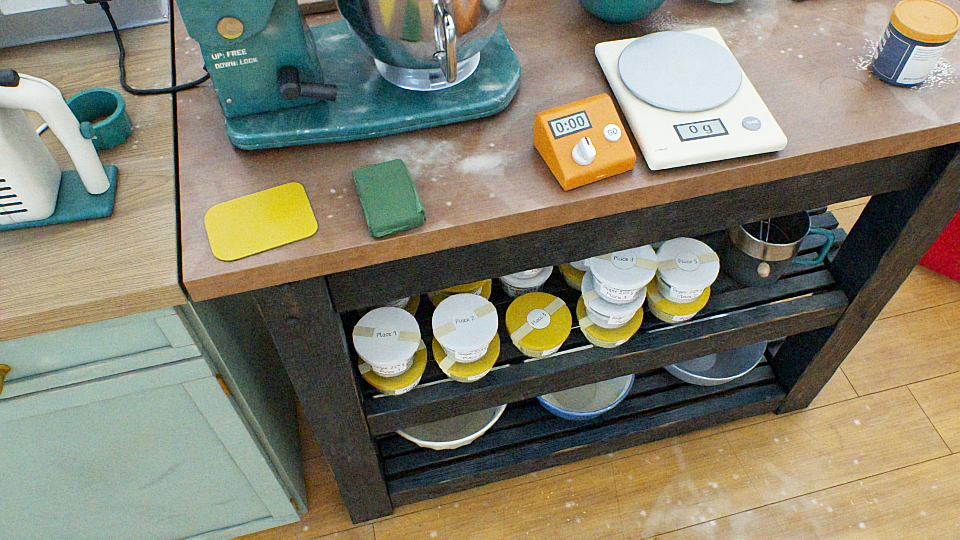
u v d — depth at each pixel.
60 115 0.788
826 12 1.099
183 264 0.835
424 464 1.585
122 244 0.853
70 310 0.811
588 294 1.239
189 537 1.438
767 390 1.679
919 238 1.242
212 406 1.081
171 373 0.991
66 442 1.070
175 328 0.919
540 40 1.067
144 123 0.973
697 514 1.616
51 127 0.797
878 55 0.998
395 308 1.227
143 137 0.957
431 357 1.327
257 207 0.880
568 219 0.909
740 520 1.607
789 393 1.665
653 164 0.895
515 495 1.645
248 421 1.182
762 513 1.616
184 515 1.359
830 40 1.060
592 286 1.250
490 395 1.305
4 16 1.043
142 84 1.019
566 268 1.359
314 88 0.885
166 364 0.980
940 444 1.705
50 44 1.074
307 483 1.666
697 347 1.364
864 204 2.136
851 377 1.808
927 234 1.239
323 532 1.602
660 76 0.968
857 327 1.466
